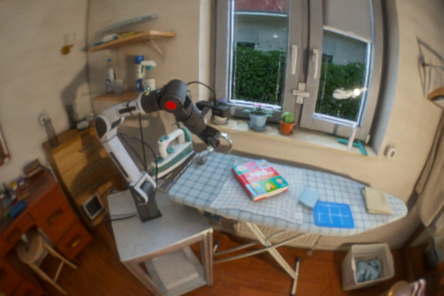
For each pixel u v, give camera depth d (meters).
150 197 0.618
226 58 0.970
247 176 0.720
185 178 0.748
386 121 0.668
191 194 0.664
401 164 0.678
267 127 1.018
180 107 0.427
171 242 0.559
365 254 1.003
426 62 0.359
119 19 0.914
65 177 0.968
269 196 0.655
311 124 0.964
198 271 0.980
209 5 0.834
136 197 0.582
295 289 0.906
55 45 0.806
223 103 1.041
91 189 1.233
